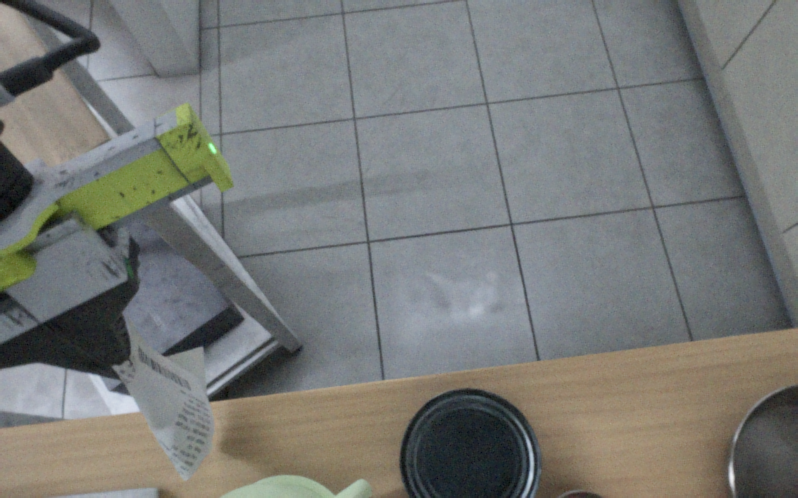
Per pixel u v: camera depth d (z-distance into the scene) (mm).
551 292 1287
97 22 1564
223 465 384
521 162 1396
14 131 458
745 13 1185
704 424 386
